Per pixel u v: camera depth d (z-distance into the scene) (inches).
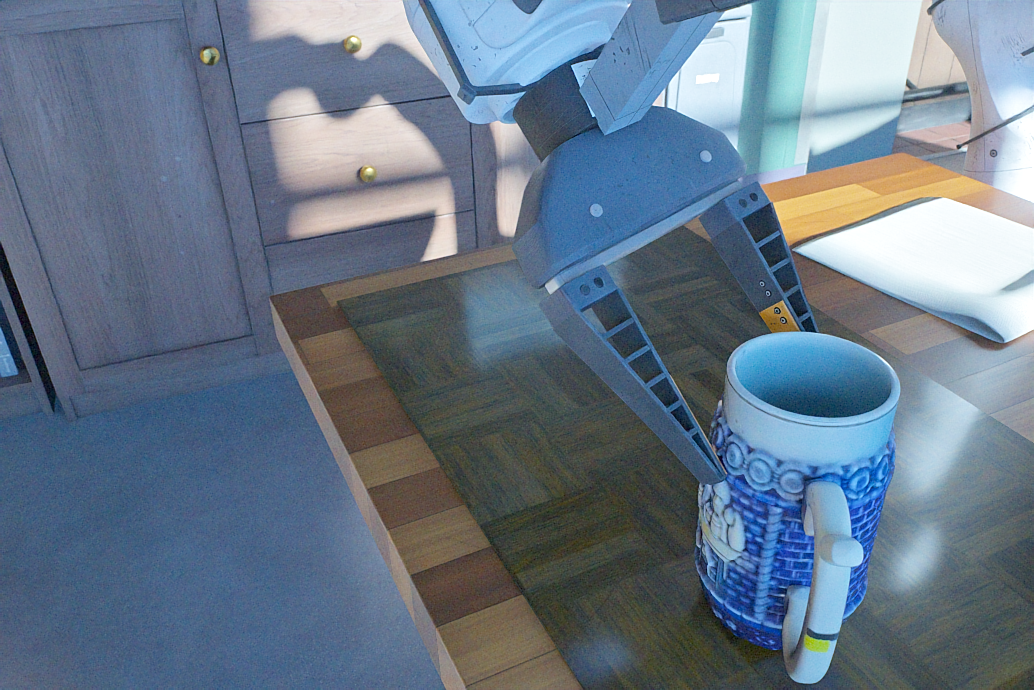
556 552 18.42
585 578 17.78
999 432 21.45
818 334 15.37
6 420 74.14
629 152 15.08
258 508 63.94
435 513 19.69
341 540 60.91
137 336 71.70
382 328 26.53
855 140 115.28
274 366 78.65
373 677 51.25
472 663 16.22
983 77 35.72
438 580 17.99
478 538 18.98
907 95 118.04
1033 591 17.18
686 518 19.18
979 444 21.08
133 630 54.68
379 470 21.03
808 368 15.71
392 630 54.14
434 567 18.30
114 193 65.77
